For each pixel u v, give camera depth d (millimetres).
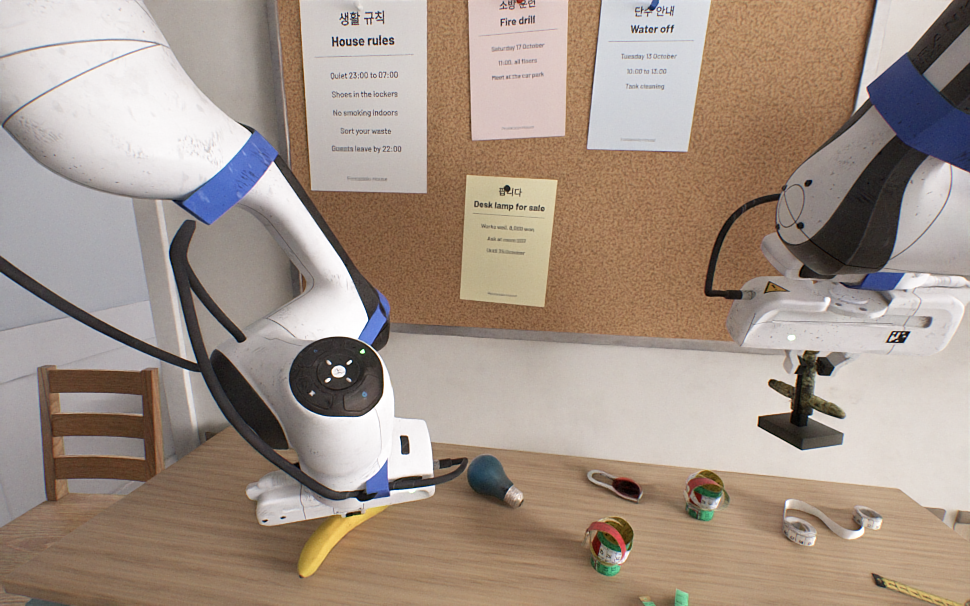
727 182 586
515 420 735
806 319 420
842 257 268
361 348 316
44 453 1296
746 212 590
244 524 560
